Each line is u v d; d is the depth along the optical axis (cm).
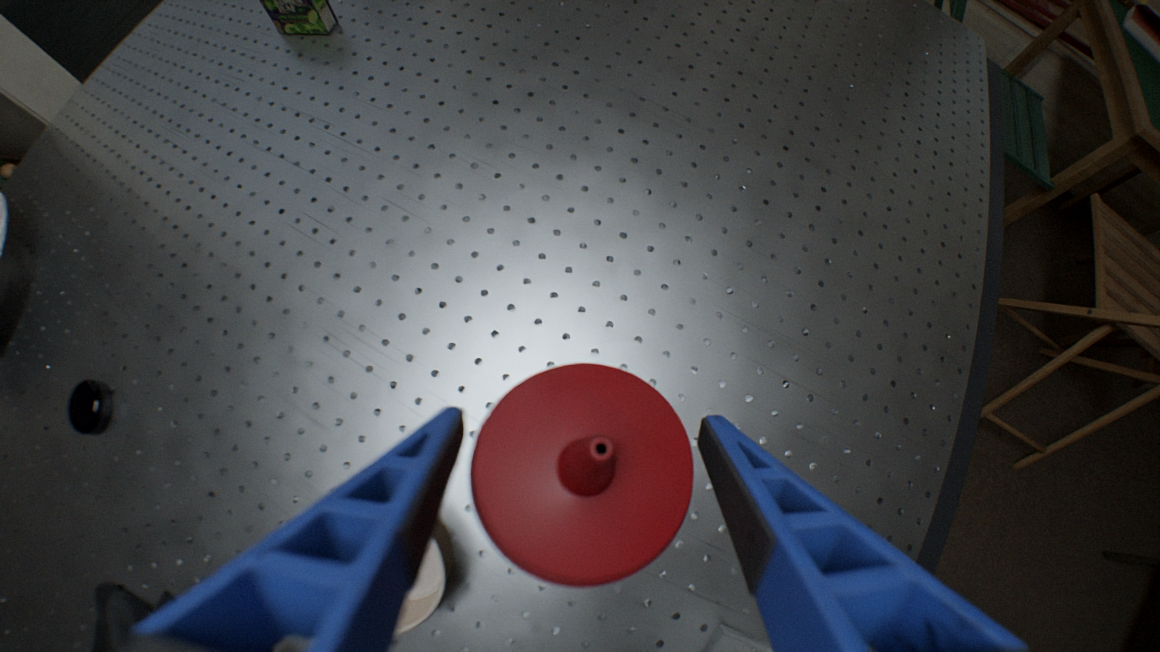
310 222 37.9
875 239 38.0
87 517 29.4
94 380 31.8
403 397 33.6
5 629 25.1
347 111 41.6
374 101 41.9
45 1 175.3
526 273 36.5
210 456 31.8
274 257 37.0
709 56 44.0
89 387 31.0
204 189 39.3
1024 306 86.7
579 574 8.1
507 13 45.7
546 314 35.6
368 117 41.3
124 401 33.0
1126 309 64.7
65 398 32.6
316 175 39.4
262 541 5.2
